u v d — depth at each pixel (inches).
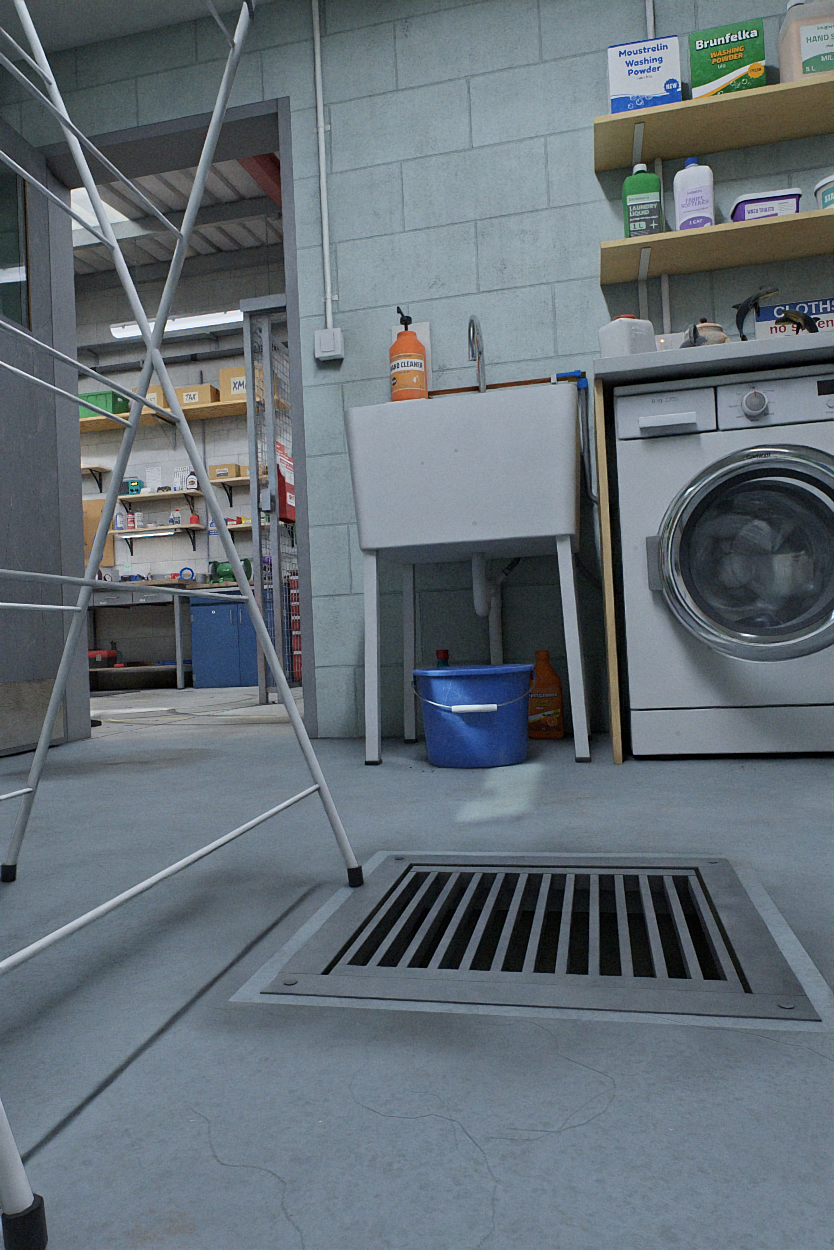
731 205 92.32
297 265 103.54
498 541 75.78
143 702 199.25
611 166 94.44
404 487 76.21
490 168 98.34
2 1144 15.80
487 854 43.45
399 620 100.06
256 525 171.62
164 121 107.88
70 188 119.24
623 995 25.63
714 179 92.76
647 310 93.94
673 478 71.69
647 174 89.01
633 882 38.73
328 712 101.87
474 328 88.78
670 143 90.53
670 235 84.54
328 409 102.37
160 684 288.67
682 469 71.54
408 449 75.96
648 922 32.28
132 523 287.60
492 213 98.22
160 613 289.06
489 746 72.52
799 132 89.62
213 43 106.47
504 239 97.86
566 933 31.50
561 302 96.30
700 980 26.68
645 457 72.23
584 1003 25.20
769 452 65.13
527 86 97.51
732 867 38.79
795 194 84.83
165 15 106.16
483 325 98.28
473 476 74.79
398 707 99.94
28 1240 15.51
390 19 101.31
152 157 112.74
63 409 115.32
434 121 99.92
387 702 100.25
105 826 55.28
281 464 179.83
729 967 27.64
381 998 26.30
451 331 99.12
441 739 73.79
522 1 97.77
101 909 21.39
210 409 273.99
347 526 101.65
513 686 73.27
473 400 74.47
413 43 100.63
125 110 109.13
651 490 72.08
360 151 101.93
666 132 88.49
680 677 71.35
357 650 101.16
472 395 74.47
